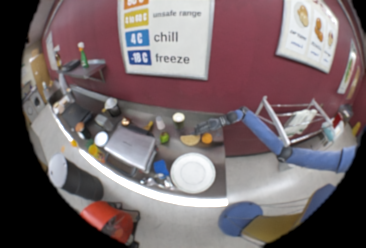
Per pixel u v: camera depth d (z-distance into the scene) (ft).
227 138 3.156
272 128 2.818
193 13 1.466
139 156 1.315
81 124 1.409
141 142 1.564
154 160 1.610
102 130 1.878
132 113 2.640
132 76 2.232
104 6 1.351
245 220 1.000
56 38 1.551
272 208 1.185
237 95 2.227
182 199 0.990
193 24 1.560
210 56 1.853
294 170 2.467
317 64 1.472
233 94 2.222
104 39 1.776
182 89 2.275
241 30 1.552
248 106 2.366
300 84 1.886
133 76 2.229
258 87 2.073
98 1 1.248
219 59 1.864
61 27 1.341
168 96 2.416
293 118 1.924
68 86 3.140
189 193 1.105
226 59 1.849
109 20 1.545
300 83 1.873
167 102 2.519
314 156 0.587
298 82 1.869
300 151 0.943
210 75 2.045
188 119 2.652
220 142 2.097
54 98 2.210
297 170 2.366
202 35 1.643
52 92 2.159
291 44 1.450
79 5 1.142
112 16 1.503
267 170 3.111
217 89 2.193
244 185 2.732
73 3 1.009
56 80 3.301
